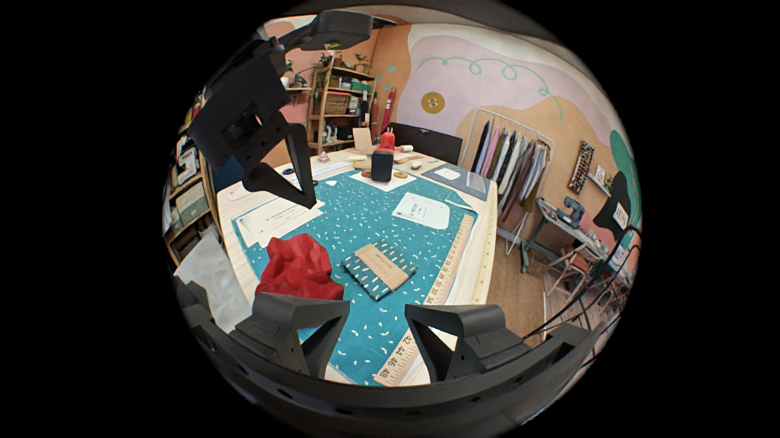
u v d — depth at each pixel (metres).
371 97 2.031
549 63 0.673
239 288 0.208
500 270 1.583
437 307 0.076
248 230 0.278
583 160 1.039
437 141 1.725
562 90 0.808
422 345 0.073
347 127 2.063
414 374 0.148
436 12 0.772
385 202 0.492
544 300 1.223
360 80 1.959
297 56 0.947
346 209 0.427
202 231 0.742
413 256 0.334
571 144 1.103
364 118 2.018
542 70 0.828
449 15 0.783
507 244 2.015
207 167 0.730
